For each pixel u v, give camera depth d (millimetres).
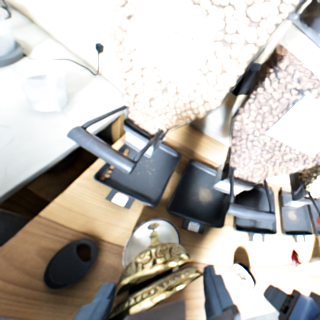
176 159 429
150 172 328
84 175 195
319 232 515
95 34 358
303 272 320
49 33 316
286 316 91
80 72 363
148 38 129
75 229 127
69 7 292
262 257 315
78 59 381
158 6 115
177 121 194
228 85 167
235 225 351
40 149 169
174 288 59
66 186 332
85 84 359
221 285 67
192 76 163
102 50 375
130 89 162
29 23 264
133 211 224
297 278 294
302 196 323
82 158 450
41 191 256
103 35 366
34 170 142
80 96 322
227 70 161
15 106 161
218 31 144
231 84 168
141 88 165
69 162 377
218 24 136
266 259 314
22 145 144
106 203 194
